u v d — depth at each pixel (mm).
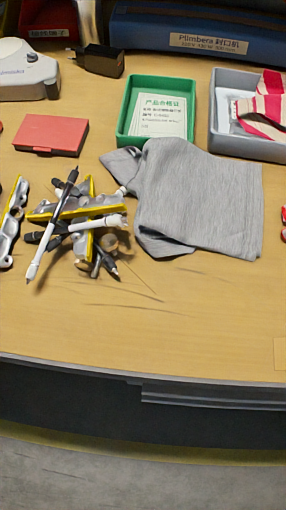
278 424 1040
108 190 467
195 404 569
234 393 461
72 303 410
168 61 569
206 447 1019
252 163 480
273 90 519
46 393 1082
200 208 446
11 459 998
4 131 510
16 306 408
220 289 416
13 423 1042
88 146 495
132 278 422
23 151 494
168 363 385
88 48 520
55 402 1072
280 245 438
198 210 445
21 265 428
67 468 993
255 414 1055
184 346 392
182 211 433
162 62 568
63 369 397
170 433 1038
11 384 1090
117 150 482
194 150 464
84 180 473
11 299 411
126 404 1072
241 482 973
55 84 508
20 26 567
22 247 437
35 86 507
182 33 529
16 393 1079
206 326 400
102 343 393
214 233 437
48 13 633
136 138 464
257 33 516
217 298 412
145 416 1058
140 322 402
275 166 484
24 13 569
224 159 482
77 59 546
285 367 381
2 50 533
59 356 387
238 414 1057
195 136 502
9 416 1051
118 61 525
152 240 420
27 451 1010
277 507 936
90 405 1070
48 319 403
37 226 447
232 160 482
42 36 587
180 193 440
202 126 510
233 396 459
